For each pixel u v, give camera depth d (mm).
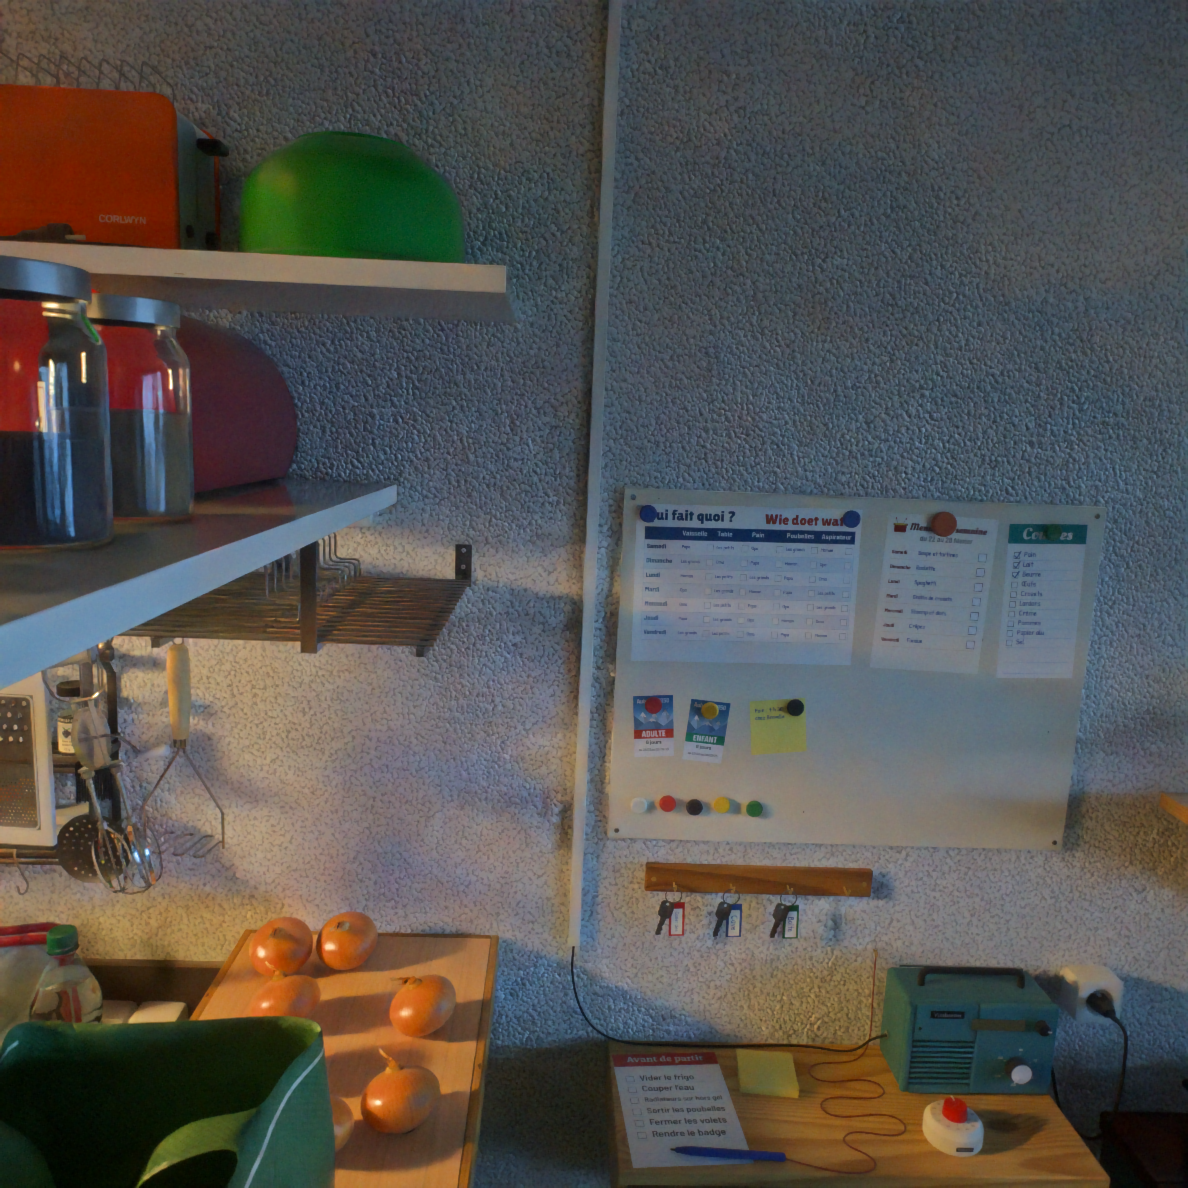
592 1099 1407
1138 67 1189
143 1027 605
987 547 1276
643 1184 1149
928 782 1330
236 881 1333
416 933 1351
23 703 1281
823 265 1218
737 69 1175
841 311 1228
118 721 1289
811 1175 1154
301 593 865
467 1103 1018
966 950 1385
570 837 1337
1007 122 1195
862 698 1306
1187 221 1222
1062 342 1243
